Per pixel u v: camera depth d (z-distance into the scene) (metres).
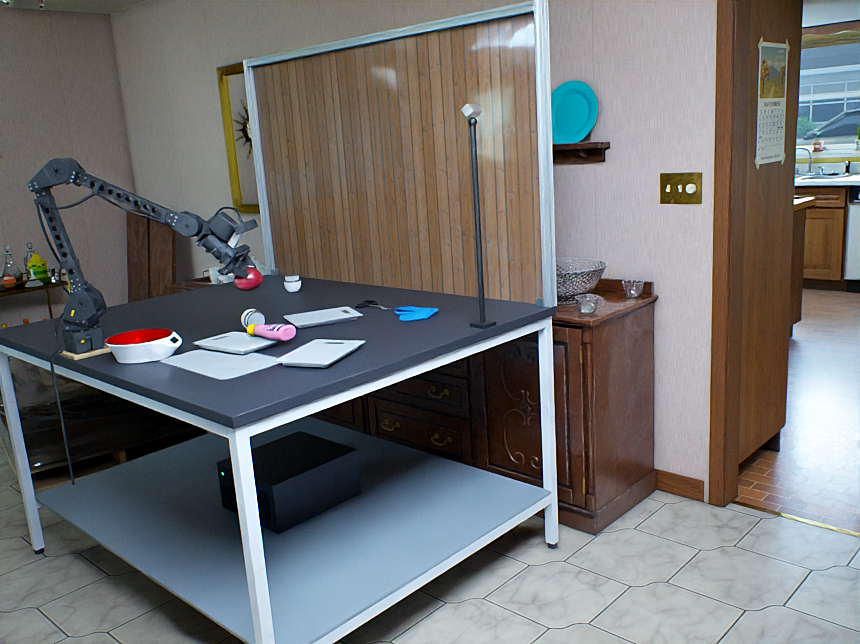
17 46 5.055
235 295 3.235
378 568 2.341
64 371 2.427
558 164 3.225
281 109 3.422
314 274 3.510
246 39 4.465
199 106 4.935
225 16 4.553
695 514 3.002
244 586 2.295
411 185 2.981
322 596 2.216
